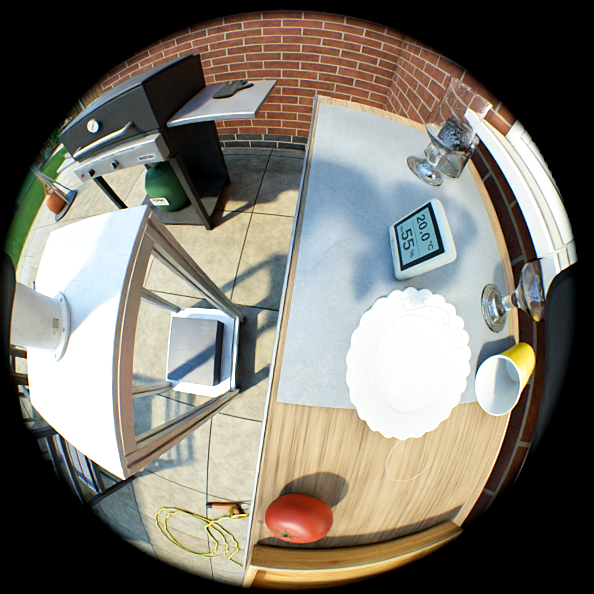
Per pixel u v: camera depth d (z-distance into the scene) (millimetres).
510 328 212
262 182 1409
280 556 113
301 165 1462
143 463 229
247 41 539
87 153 520
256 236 1294
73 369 204
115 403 206
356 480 169
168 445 326
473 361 199
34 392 175
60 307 216
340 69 733
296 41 547
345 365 200
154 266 1239
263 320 1168
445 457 170
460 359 180
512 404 127
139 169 1495
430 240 170
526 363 132
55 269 245
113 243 255
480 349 202
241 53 641
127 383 243
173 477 903
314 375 197
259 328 1157
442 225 158
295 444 182
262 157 1483
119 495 770
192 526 778
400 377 186
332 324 209
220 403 714
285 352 202
